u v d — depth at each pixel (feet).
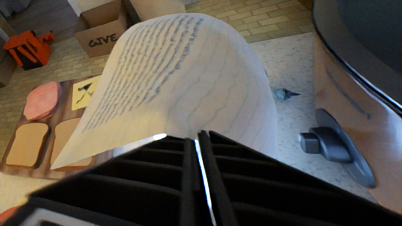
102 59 5.932
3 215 1.375
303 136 0.792
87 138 0.448
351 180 0.822
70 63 6.670
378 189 0.682
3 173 1.702
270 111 0.414
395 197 0.631
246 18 4.323
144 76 0.506
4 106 7.035
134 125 0.307
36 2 13.747
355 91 0.587
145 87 0.437
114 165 0.172
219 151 0.197
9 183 1.632
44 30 9.713
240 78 0.410
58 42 8.119
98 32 5.505
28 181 1.548
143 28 0.778
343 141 0.736
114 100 0.515
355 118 0.633
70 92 1.894
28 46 6.971
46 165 1.489
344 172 0.841
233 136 0.302
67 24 8.806
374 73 0.533
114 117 0.419
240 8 4.574
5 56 8.277
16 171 1.600
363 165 0.681
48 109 1.798
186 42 0.554
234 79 0.398
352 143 0.693
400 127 0.507
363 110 0.588
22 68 8.254
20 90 7.188
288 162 0.922
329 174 0.854
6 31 8.389
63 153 0.500
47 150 1.577
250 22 4.212
